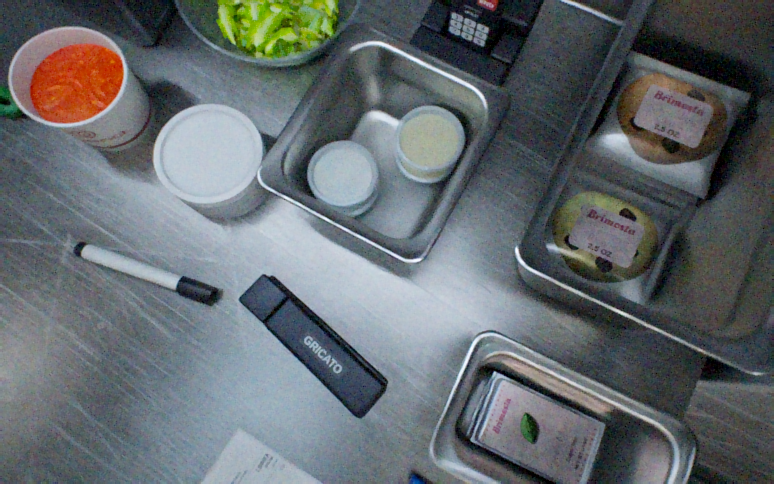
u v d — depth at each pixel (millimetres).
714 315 400
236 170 488
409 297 506
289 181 432
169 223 526
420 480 463
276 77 562
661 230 504
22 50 483
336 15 560
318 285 510
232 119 499
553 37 568
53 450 480
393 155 538
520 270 487
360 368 438
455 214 525
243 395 488
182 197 479
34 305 509
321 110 460
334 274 512
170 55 569
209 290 494
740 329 366
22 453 480
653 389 485
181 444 479
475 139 437
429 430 479
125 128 510
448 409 386
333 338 452
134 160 542
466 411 479
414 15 577
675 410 481
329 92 457
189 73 564
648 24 510
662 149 486
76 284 513
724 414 607
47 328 504
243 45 554
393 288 509
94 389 491
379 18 576
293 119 440
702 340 347
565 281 356
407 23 575
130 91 490
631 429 422
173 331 502
